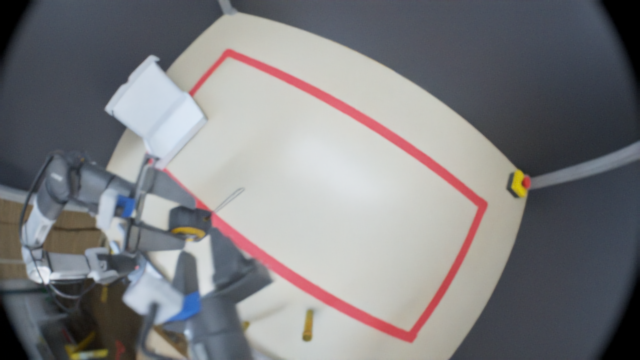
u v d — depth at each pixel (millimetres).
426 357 424
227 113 570
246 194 526
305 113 562
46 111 198
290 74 588
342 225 508
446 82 483
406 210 510
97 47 283
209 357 103
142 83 436
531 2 119
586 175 222
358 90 573
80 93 310
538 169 429
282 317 467
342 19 496
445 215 504
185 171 541
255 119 563
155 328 885
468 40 320
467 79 420
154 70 441
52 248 558
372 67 589
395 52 508
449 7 278
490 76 355
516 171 480
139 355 792
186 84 598
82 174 148
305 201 520
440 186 519
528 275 342
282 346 450
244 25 643
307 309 471
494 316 377
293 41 615
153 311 91
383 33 468
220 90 586
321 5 477
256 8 601
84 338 953
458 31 318
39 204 96
